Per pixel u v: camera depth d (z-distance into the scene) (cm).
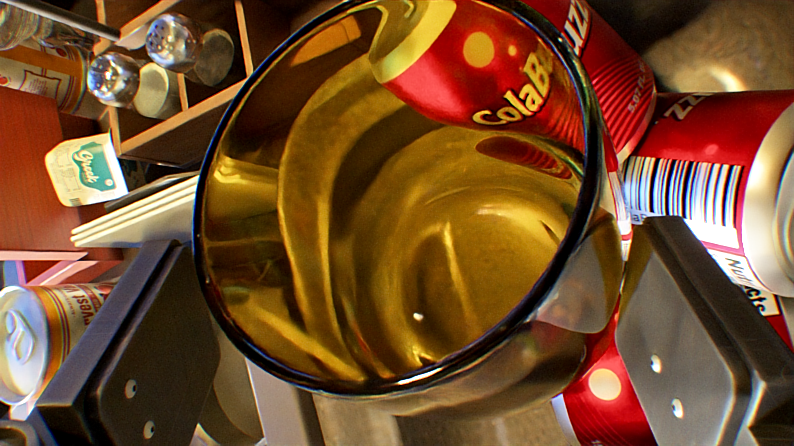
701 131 19.1
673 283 8.8
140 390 8.8
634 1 24.7
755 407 7.1
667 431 9.3
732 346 7.6
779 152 16.9
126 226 36.1
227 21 39.0
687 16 26.1
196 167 44.6
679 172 19.3
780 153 16.9
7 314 37.4
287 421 26.4
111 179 41.9
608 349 22.1
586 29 19.5
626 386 21.5
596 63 19.5
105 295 39.2
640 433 21.8
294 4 38.6
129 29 38.2
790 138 16.9
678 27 26.6
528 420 30.0
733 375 7.2
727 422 7.5
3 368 37.5
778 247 17.5
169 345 9.8
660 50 27.4
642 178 20.7
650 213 20.6
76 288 38.4
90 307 37.6
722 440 7.7
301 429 26.0
